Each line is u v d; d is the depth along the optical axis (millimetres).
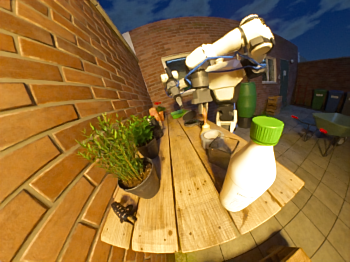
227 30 845
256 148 58
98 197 164
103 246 84
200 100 334
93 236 84
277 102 1337
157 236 106
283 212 239
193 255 291
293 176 84
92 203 136
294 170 408
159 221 137
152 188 187
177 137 515
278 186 95
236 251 218
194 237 94
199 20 773
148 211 164
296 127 810
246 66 254
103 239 90
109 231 111
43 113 65
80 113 178
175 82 430
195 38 1005
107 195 198
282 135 900
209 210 134
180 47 1105
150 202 188
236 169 78
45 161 63
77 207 94
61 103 112
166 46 1078
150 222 137
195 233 100
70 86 134
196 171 247
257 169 56
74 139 148
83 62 167
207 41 1031
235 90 384
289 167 476
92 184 166
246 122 1530
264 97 1649
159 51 1120
